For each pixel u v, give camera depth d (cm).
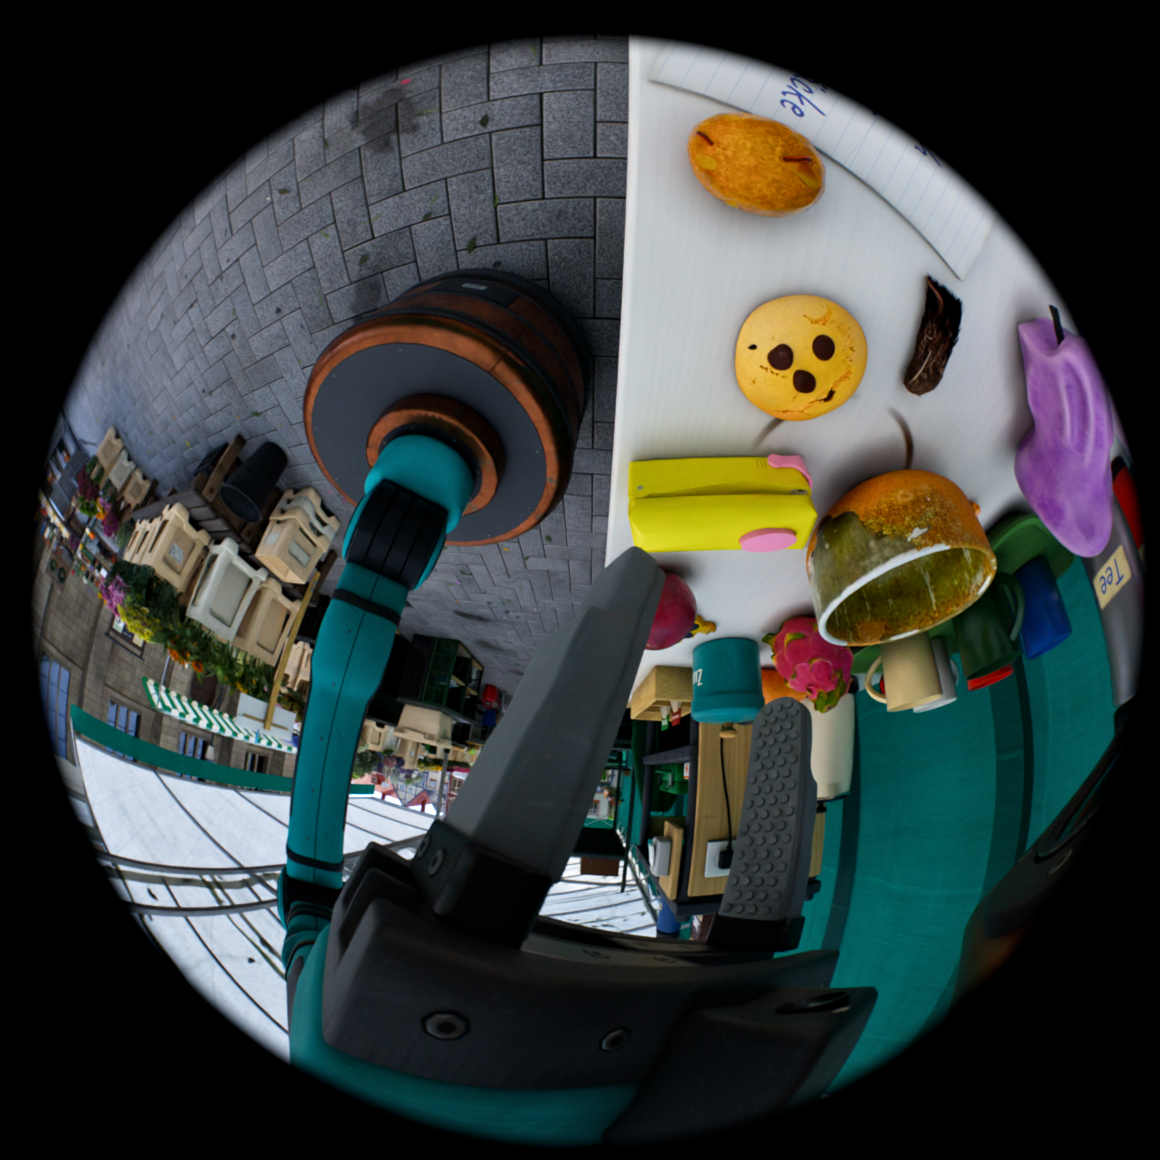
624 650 6.2
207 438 86.8
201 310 32.0
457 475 49.5
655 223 7.3
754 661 36.6
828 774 42.6
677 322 11.0
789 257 7.2
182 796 115.0
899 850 41.7
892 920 30.2
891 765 56.7
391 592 43.0
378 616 40.1
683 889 54.6
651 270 9.1
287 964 7.9
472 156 26.5
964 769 33.2
